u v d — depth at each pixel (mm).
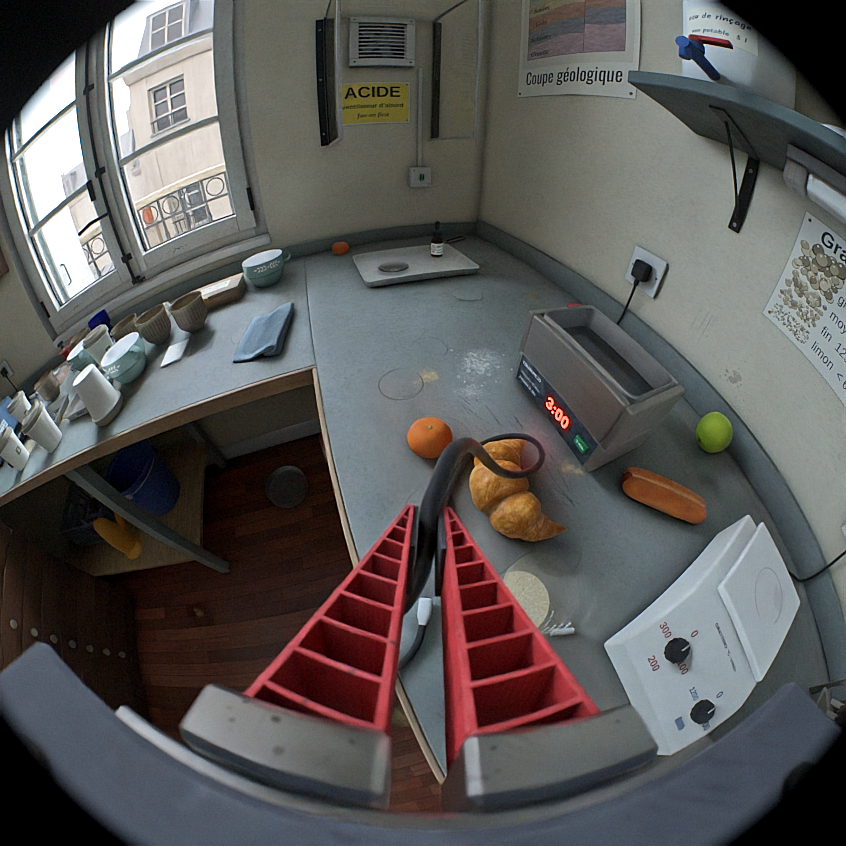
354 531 305
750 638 120
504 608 60
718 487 327
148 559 803
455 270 686
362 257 772
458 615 57
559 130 456
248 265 675
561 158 506
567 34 216
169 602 880
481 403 424
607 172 420
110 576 866
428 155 721
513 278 716
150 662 669
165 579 943
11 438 240
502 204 798
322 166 649
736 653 127
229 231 696
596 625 235
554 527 285
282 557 1097
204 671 726
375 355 490
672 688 142
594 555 284
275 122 481
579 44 222
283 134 522
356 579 69
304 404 1352
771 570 155
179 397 431
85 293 520
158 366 494
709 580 184
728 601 153
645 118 259
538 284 702
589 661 211
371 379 453
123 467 844
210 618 881
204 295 619
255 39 224
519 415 412
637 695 161
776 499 270
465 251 841
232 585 991
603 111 325
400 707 754
